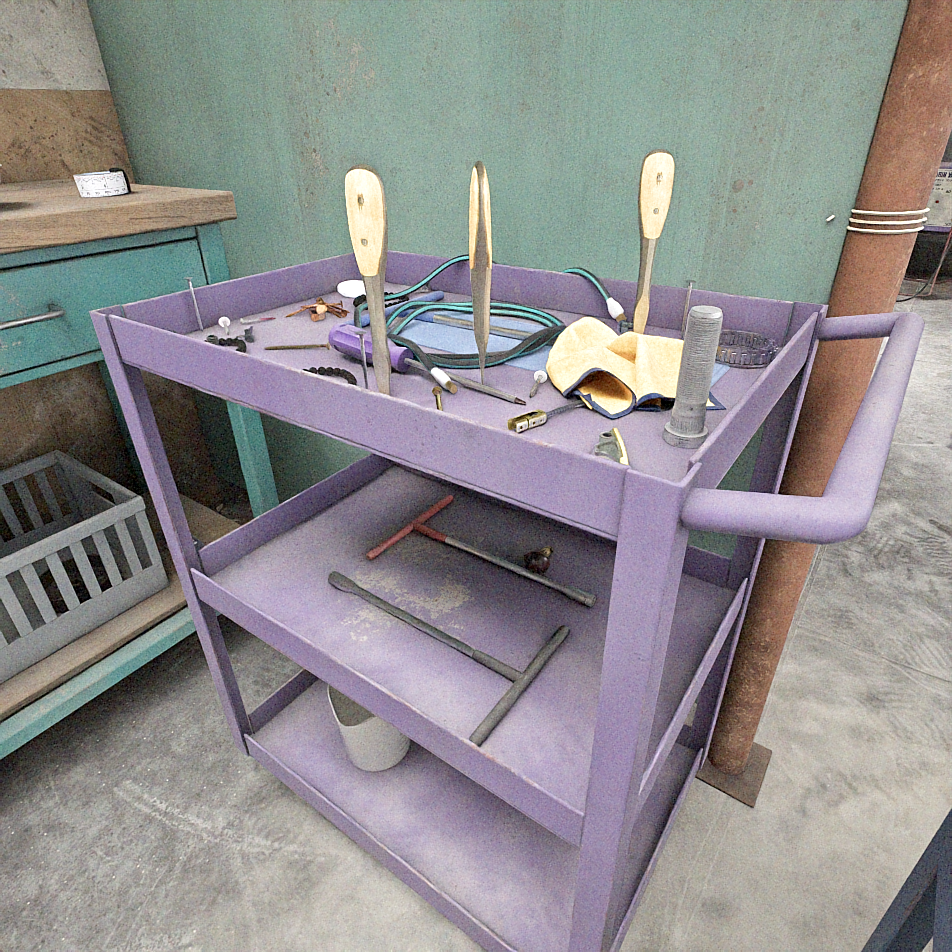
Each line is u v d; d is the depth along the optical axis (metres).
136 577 1.101
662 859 0.891
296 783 0.860
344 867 0.889
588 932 0.544
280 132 1.013
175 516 0.747
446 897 0.716
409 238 0.949
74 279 0.803
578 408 0.495
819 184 0.617
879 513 1.646
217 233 0.942
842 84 0.575
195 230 0.918
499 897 0.756
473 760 0.542
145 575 1.114
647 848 0.803
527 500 0.372
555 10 0.692
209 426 1.585
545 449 0.347
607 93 0.697
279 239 1.125
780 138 0.620
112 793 0.994
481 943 0.709
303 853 0.907
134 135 1.250
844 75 0.571
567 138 0.744
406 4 0.792
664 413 0.484
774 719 1.094
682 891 0.854
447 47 0.784
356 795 0.873
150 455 0.671
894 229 0.578
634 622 0.358
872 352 0.640
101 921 0.834
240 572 0.816
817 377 0.676
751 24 0.595
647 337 0.557
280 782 1.005
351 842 0.920
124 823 0.951
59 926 0.830
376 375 0.517
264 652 1.252
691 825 0.933
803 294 0.666
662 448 0.433
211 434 1.597
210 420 1.568
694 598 0.757
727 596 0.759
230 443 1.558
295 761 0.921
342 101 0.915
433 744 0.574
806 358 0.588
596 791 0.449
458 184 0.859
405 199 0.922
